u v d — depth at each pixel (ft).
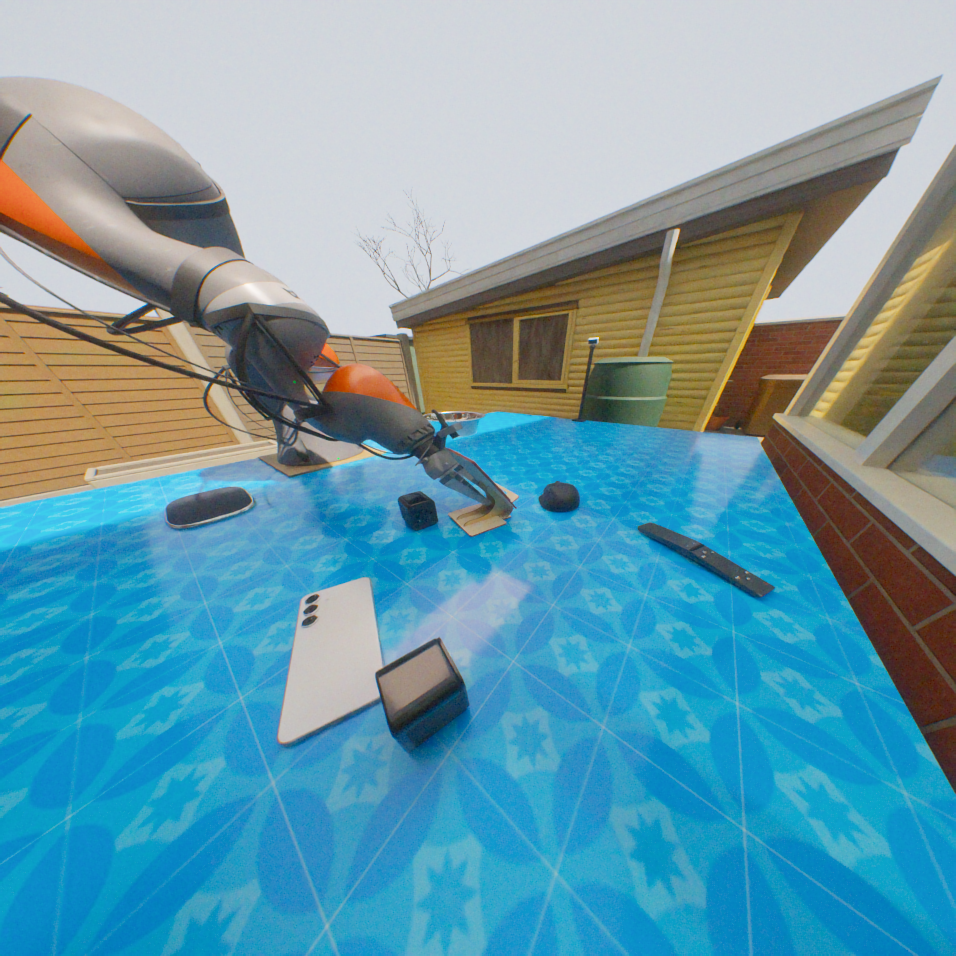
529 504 1.751
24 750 0.625
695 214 4.912
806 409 3.711
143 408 6.657
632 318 6.590
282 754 0.614
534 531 1.457
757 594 1.008
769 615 0.950
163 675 0.777
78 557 1.282
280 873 0.468
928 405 1.590
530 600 1.020
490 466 2.454
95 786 0.569
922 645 1.012
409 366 11.814
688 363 6.381
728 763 0.594
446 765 0.595
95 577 1.155
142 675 0.778
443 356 10.830
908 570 1.182
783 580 1.106
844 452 2.147
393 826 0.516
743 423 12.982
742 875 0.463
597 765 0.593
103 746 0.630
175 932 0.420
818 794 0.550
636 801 0.543
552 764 0.595
